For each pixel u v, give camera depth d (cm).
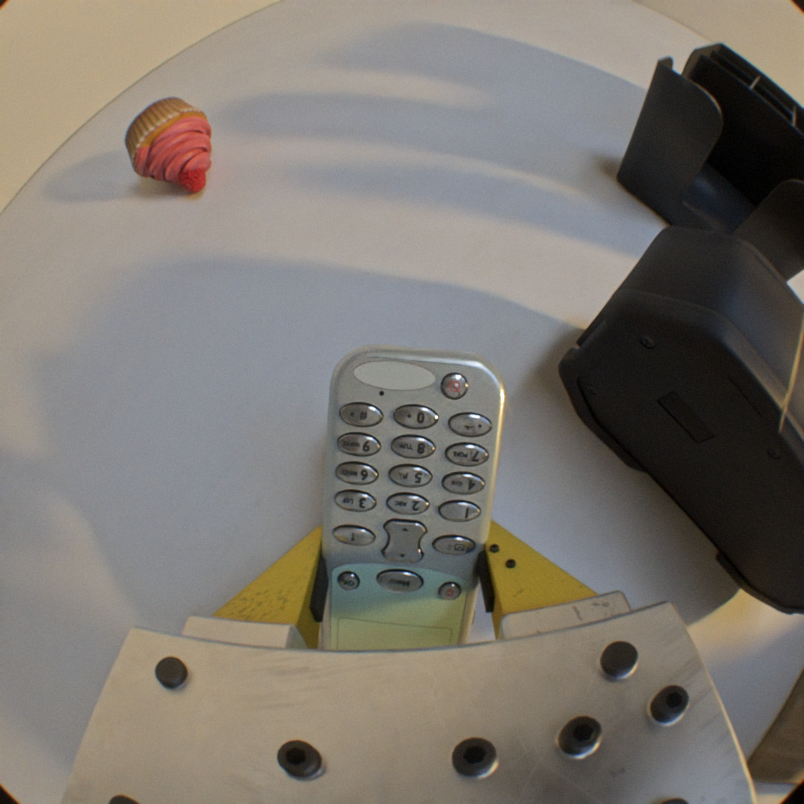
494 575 9.2
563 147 23.9
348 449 10.3
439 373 10.1
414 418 10.2
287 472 17.7
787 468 8.4
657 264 10.9
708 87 18.0
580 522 16.6
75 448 18.4
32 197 27.1
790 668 12.0
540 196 22.3
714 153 22.4
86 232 23.7
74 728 12.6
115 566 16.3
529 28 32.1
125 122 29.1
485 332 19.5
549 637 5.2
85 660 14.5
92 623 15.3
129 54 28.7
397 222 21.8
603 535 16.3
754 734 10.8
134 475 17.8
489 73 27.5
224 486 17.6
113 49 26.1
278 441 18.2
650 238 21.3
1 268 24.1
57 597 15.6
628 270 20.5
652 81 14.2
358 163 23.5
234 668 5.1
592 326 14.0
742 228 16.5
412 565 10.6
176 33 31.6
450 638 10.7
